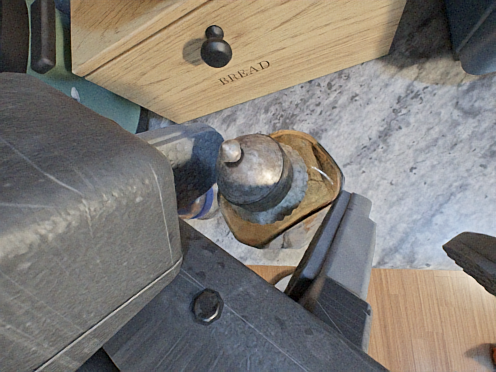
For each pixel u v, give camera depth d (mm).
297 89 325
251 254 346
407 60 266
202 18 196
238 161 70
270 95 343
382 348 1017
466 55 211
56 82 294
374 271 1044
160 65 252
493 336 859
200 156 94
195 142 86
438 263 245
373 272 1046
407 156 262
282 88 328
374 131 279
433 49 256
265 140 76
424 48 259
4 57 246
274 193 75
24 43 260
